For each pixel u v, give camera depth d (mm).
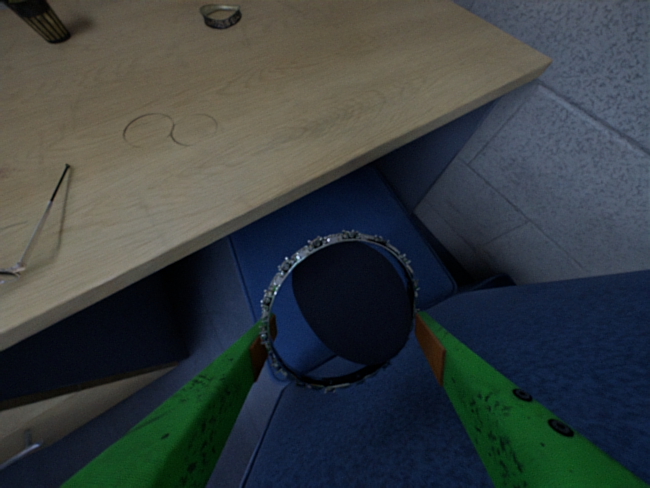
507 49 356
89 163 242
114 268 195
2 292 184
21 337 188
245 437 715
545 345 144
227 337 834
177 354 750
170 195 227
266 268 465
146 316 712
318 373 332
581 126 391
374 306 71
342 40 355
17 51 325
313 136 266
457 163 642
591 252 472
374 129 273
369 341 67
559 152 435
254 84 304
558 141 428
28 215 214
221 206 224
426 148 618
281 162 249
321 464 134
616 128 358
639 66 312
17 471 667
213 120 273
